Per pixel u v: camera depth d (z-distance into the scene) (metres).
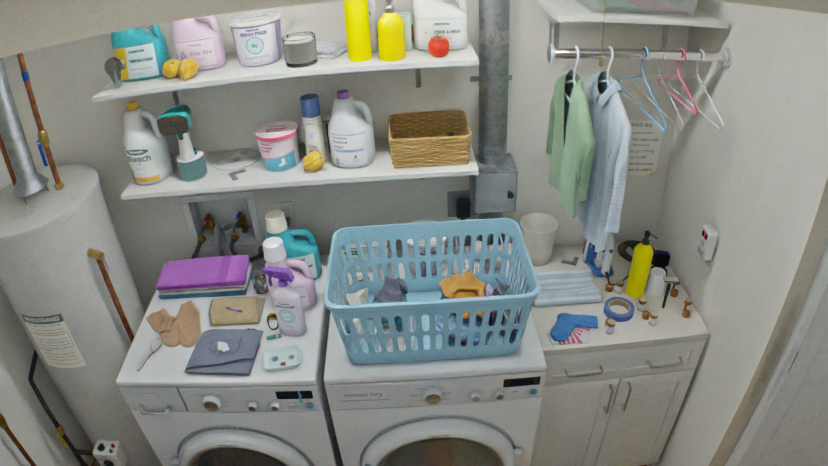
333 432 2.007
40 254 1.692
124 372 1.769
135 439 2.239
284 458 1.885
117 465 2.183
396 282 1.889
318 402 1.791
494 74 1.896
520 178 2.243
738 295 1.732
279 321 1.874
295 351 1.831
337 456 2.049
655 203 2.325
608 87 1.764
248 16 1.723
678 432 2.194
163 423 1.858
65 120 2.012
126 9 0.978
